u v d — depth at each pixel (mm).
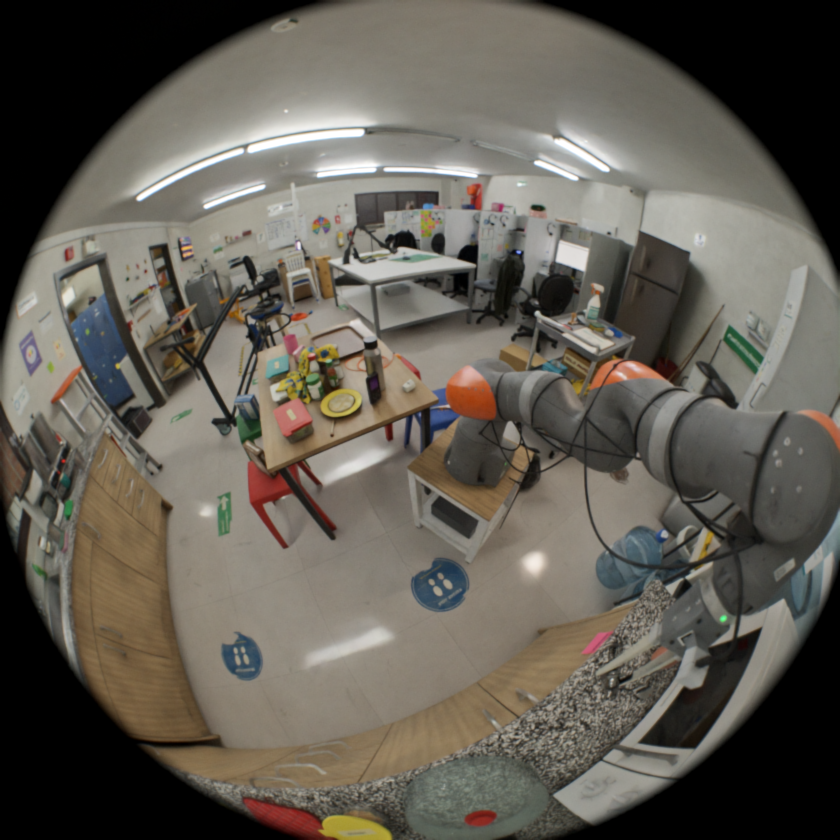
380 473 1703
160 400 2227
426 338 3008
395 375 1190
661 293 1978
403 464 1754
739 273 1001
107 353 1788
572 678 285
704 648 86
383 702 749
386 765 239
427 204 4575
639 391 320
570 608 1046
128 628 376
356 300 3434
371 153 2660
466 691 671
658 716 123
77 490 428
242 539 1306
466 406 721
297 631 972
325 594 1138
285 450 880
